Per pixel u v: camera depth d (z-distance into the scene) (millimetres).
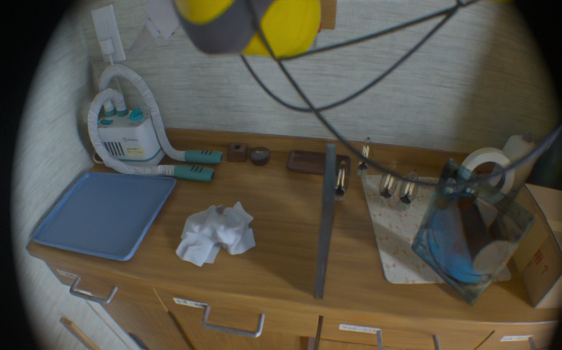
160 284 420
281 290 410
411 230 493
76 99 572
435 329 426
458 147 618
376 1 463
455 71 514
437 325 383
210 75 597
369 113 603
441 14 217
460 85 529
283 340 576
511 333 414
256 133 670
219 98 630
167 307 515
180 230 495
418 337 450
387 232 490
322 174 608
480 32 457
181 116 674
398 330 442
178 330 681
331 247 469
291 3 217
